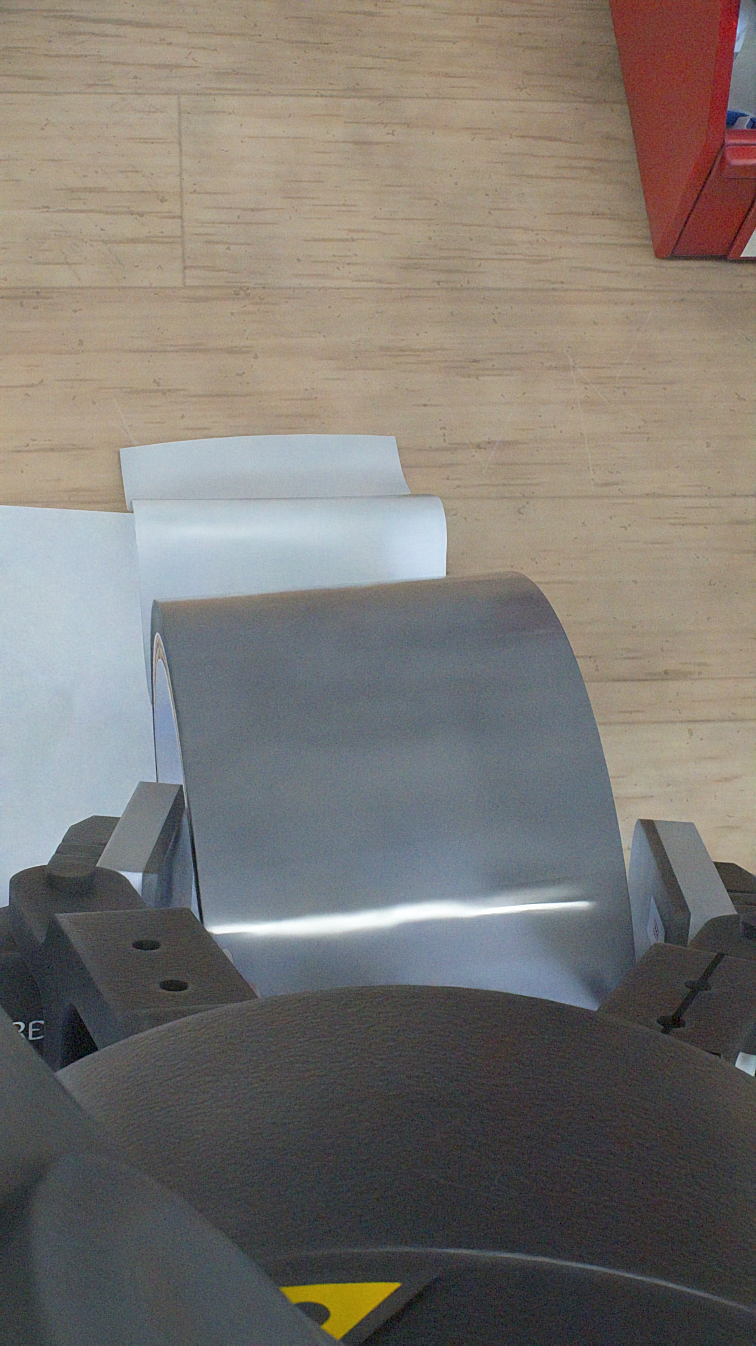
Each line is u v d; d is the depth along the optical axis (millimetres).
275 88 355
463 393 338
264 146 351
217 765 214
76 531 320
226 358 335
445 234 349
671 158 335
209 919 207
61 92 349
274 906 208
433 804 214
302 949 208
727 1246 80
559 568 329
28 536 319
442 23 365
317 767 215
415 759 217
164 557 290
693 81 320
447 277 346
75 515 321
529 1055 94
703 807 317
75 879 186
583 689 225
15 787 304
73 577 317
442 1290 72
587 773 218
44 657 312
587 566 330
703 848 218
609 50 368
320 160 351
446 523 329
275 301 340
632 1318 72
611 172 358
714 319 350
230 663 225
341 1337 68
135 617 316
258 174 348
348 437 332
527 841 214
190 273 340
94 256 338
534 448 336
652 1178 84
